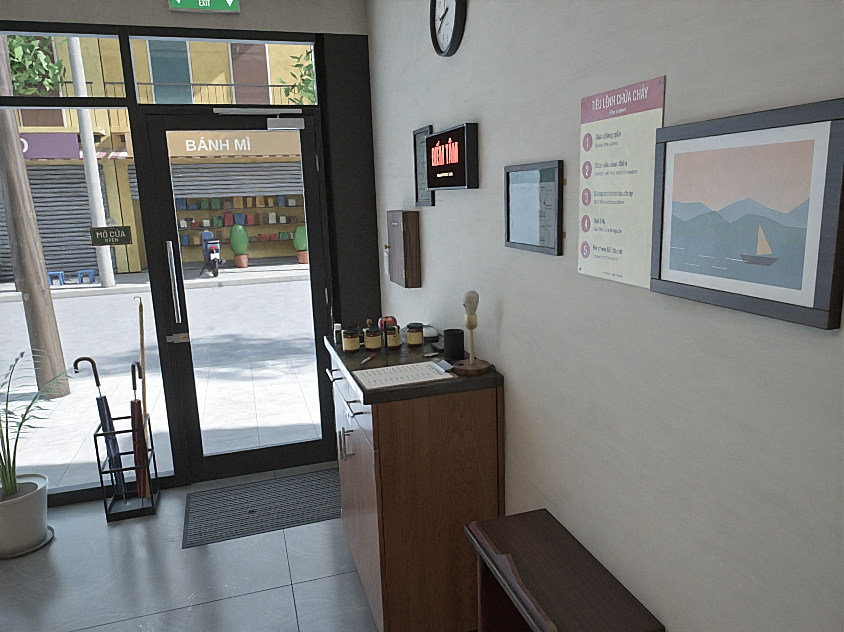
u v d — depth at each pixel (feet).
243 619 8.082
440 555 6.943
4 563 9.540
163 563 9.394
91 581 9.008
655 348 4.218
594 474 5.139
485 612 5.875
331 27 11.158
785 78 3.051
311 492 11.436
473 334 7.559
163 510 11.004
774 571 3.407
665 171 3.854
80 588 8.853
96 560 9.534
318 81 11.264
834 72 2.805
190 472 11.902
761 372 3.364
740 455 3.567
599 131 4.592
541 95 5.398
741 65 3.300
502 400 6.809
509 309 6.468
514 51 5.811
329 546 9.694
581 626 4.413
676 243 3.822
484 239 6.942
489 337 7.071
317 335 12.147
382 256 11.917
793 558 3.275
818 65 2.876
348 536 9.059
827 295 2.856
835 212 2.778
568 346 5.355
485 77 6.502
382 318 8.935
